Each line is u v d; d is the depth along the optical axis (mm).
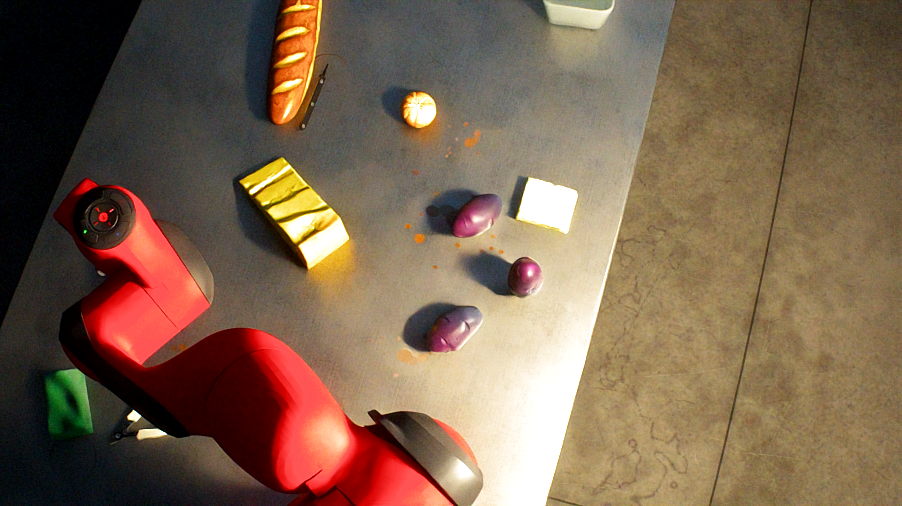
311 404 941
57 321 1723
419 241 1760
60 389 1662
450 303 1727
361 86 1851
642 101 1837
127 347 1163
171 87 1856
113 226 1137
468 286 1736
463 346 1705
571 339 1707
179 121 1835
